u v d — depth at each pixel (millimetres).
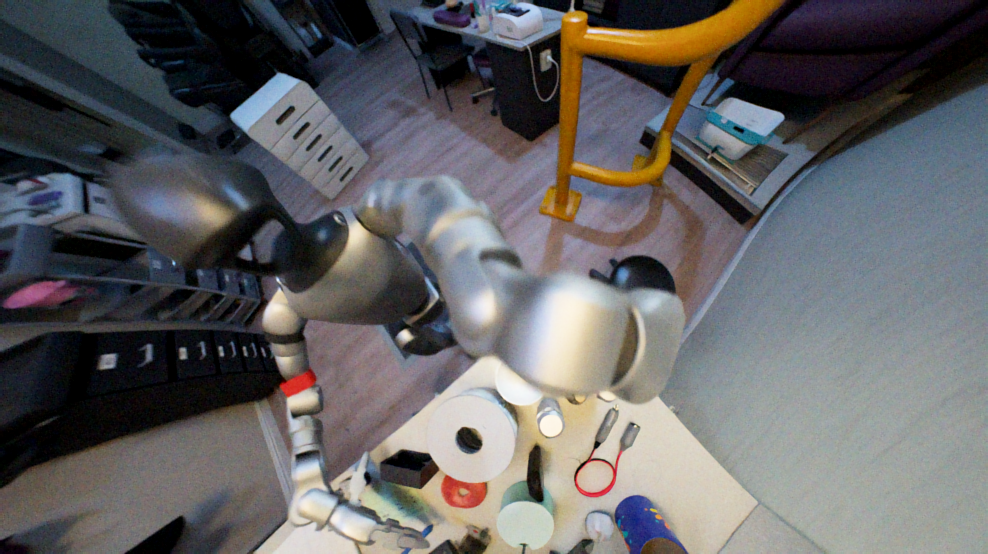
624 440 376
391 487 429
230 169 183
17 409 765
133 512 918
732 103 1192
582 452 400
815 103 1250
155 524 925
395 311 525
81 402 780
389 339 1480
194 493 1002
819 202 875
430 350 829
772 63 1066
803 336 480
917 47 924
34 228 1031
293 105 1199
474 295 128
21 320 1087
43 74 2203
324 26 3216
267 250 1963
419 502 413
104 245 1221
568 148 1034
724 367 649
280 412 1471
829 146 1290
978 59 1152
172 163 163
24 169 2226
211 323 1447
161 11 2572
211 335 1166
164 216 154
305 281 328
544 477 398
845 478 306
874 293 463
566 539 353
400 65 2500
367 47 2958
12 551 799
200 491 1013
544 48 1094
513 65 1180
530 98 1365
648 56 520
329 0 2302
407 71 2403
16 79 2513
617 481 371
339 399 1426
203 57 2142
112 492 921
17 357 849
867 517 283
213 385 1045
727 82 1420
